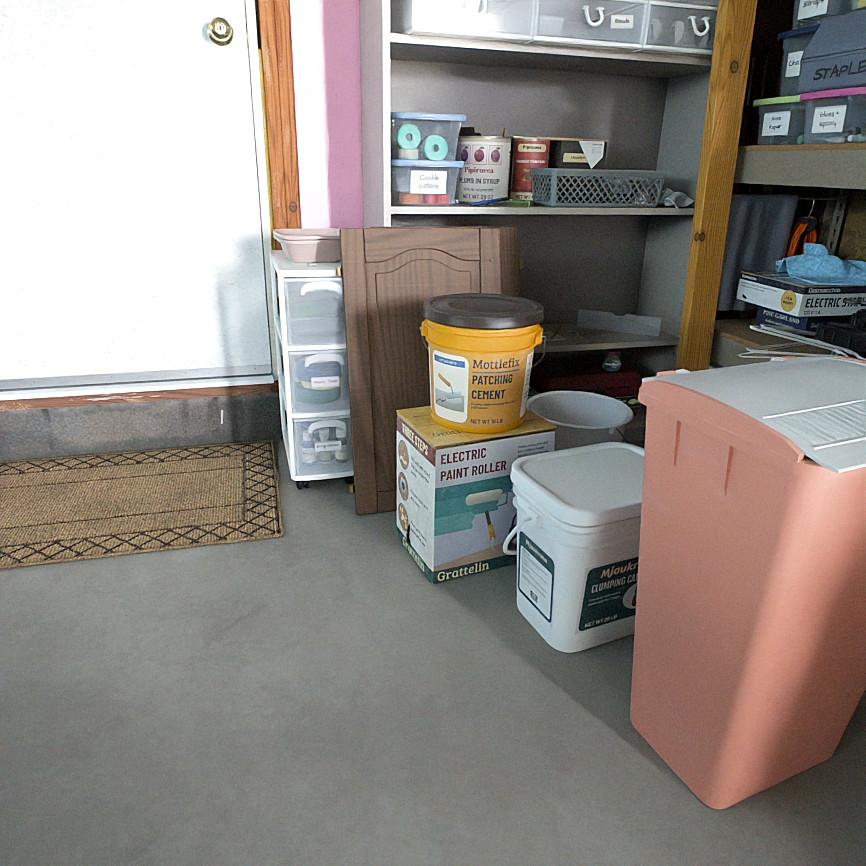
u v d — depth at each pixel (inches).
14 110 64.77
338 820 36.13
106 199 69.75
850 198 80.22
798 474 26.99
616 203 73.89
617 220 86.33
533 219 83.10
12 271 69.79
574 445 64.56
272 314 78.94
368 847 34.74
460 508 54.76
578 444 64.43
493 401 52.90
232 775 38.60
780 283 70.36
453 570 56.89
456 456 52.73
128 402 78.01
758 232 78.10
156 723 42.01
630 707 42.77
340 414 68.06
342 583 56.37
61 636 49.37
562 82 77.88
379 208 68.36
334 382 66.56
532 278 86.02
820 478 26.69
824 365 37.07
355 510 68.17
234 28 67.30
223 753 40.01
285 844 34.80
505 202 72.56
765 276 72.49
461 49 64.63
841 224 81.71
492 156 72.21
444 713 43.33
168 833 35.21
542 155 75.80
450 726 42.34
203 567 58.08
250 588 55.41
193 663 47.06
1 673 45.73
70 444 77.99
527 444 55.29
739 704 33.46
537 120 78.71
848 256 81.16
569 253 86.17
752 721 33.93
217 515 65.99
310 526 64.99
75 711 42.77
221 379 79.75
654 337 83.27
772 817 36.91
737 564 31.45
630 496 45.59
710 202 70.29
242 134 71.03
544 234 84.24
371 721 42.57
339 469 70.52
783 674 33.15
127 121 67.70
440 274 64.85
